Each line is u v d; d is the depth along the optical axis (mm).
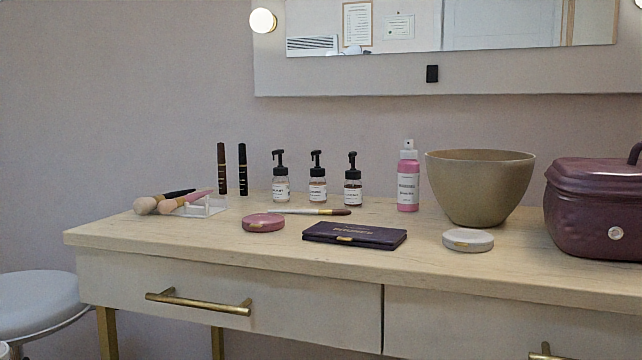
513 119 991
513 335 632
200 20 1200
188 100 1249
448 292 653
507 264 671
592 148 950
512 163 786
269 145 1190
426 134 1056
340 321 716
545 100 965
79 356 1540
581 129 951
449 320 659
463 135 1029
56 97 1399
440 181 837
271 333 761
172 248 787
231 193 1172
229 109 1212
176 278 808
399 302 679
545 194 797
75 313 1155
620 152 935
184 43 1226
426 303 666
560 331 611
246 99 1191
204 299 795
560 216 692
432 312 665
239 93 1195
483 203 810
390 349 695
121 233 845
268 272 745
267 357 1293
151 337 1423
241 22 1163
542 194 995
